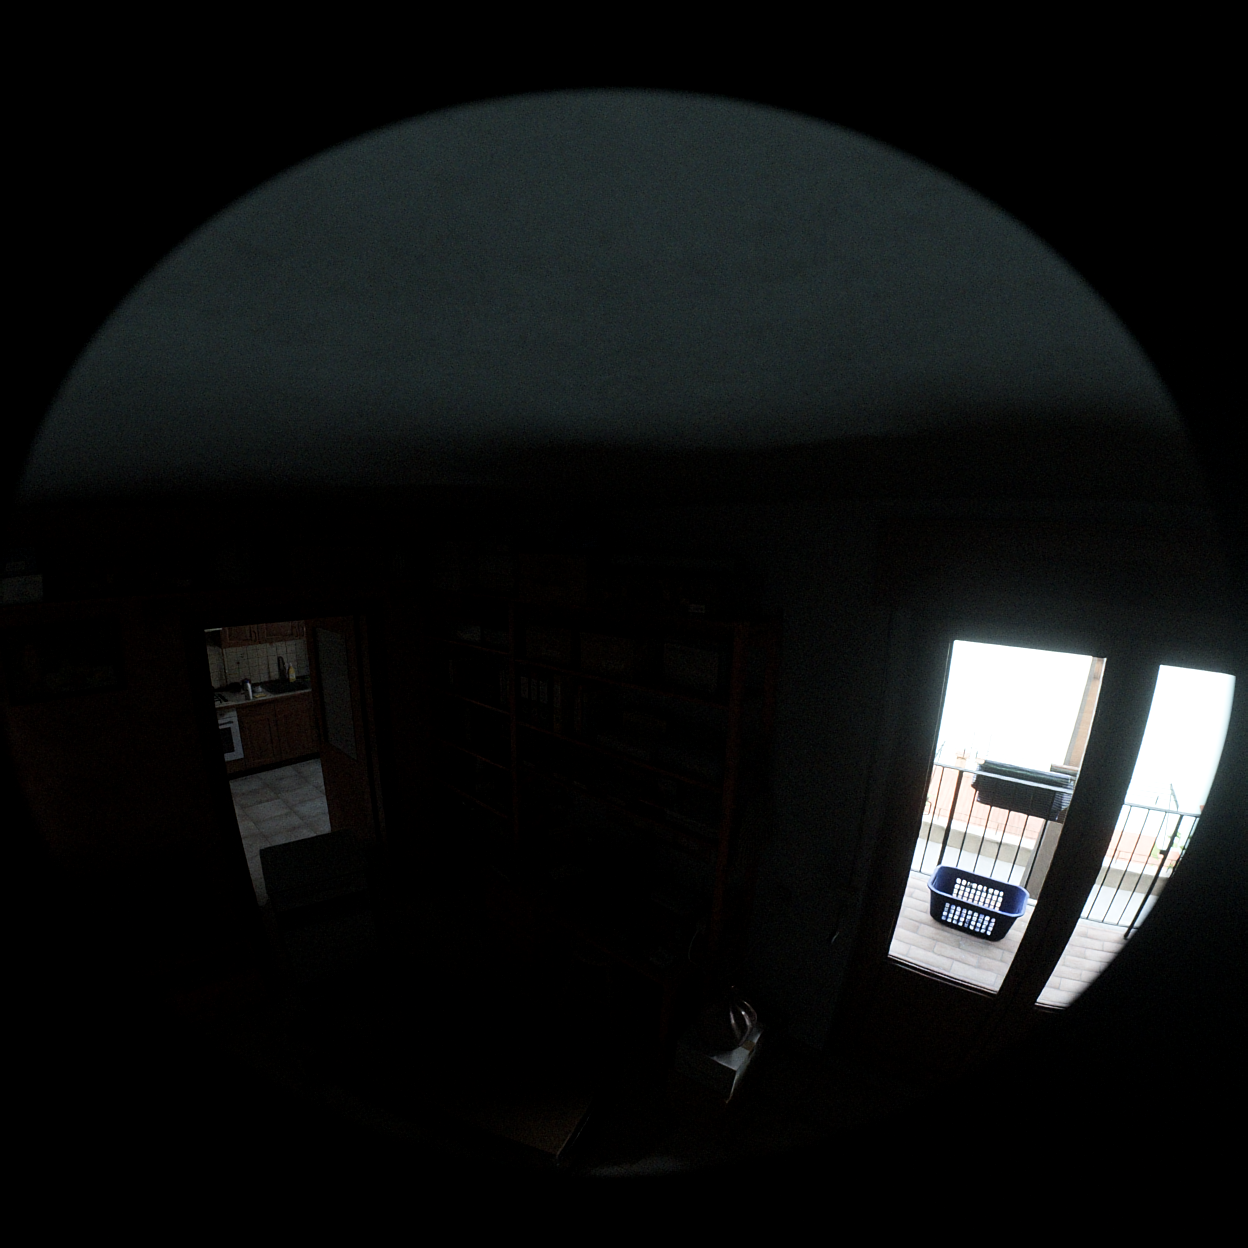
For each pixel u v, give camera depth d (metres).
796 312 0.369
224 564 2.165
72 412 0.540
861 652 1.830
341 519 2.742
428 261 0.300
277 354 0.448
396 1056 1.744
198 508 2.228
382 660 3.024
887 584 1.689
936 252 0.265
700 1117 1.794
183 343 0.394
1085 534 1.312
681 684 2.105
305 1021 1.855
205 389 0.535
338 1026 1.855
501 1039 1.869
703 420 0.731
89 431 0.657
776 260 0.296
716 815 2.105
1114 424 0.571
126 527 2.024
